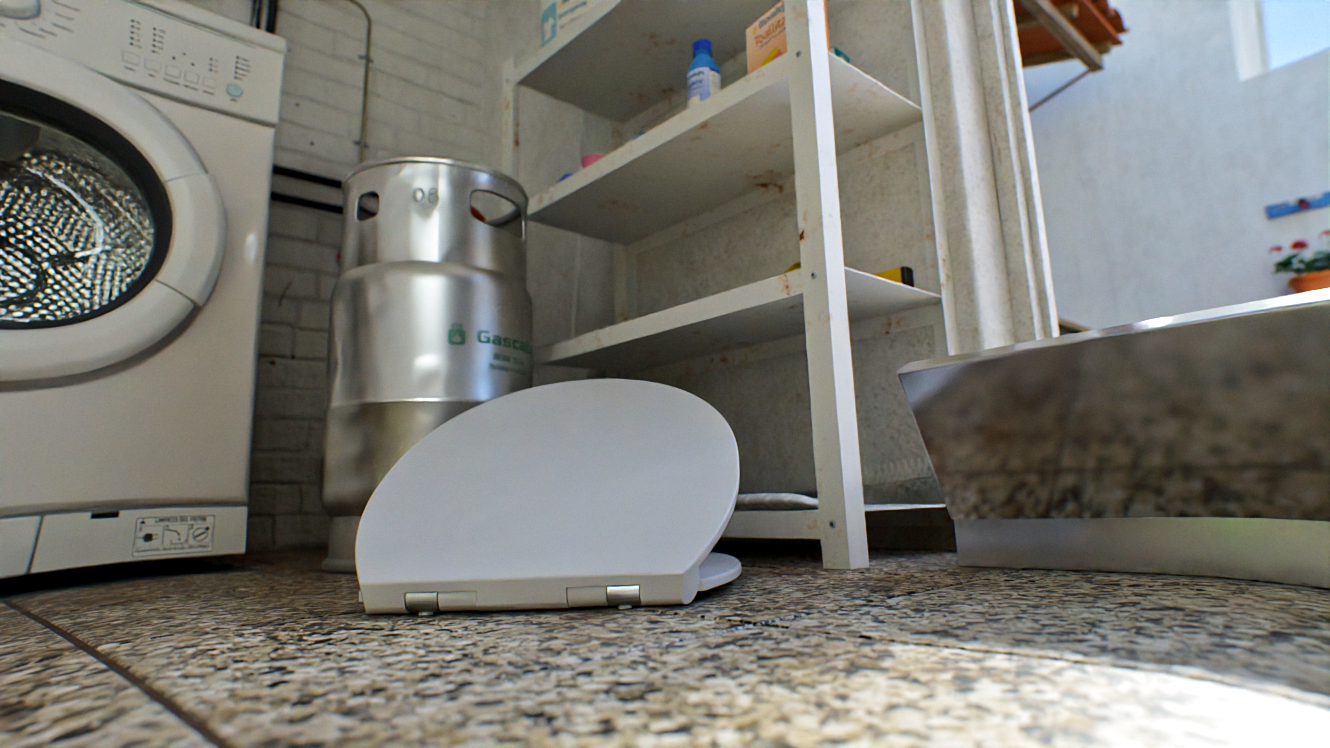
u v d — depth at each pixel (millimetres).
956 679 328
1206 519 647
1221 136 3785
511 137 1465
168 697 355
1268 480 607
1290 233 3556
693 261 1500
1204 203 3803
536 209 1376
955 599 571
